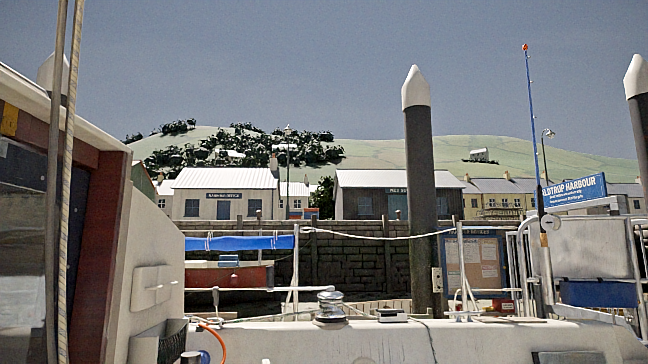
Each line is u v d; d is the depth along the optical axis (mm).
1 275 657
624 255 1647
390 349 1417
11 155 675
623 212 3090
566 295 1573
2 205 658
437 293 4786
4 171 659
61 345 573
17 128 661
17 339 695
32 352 734
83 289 864
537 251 1719
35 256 740
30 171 722
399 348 1421
